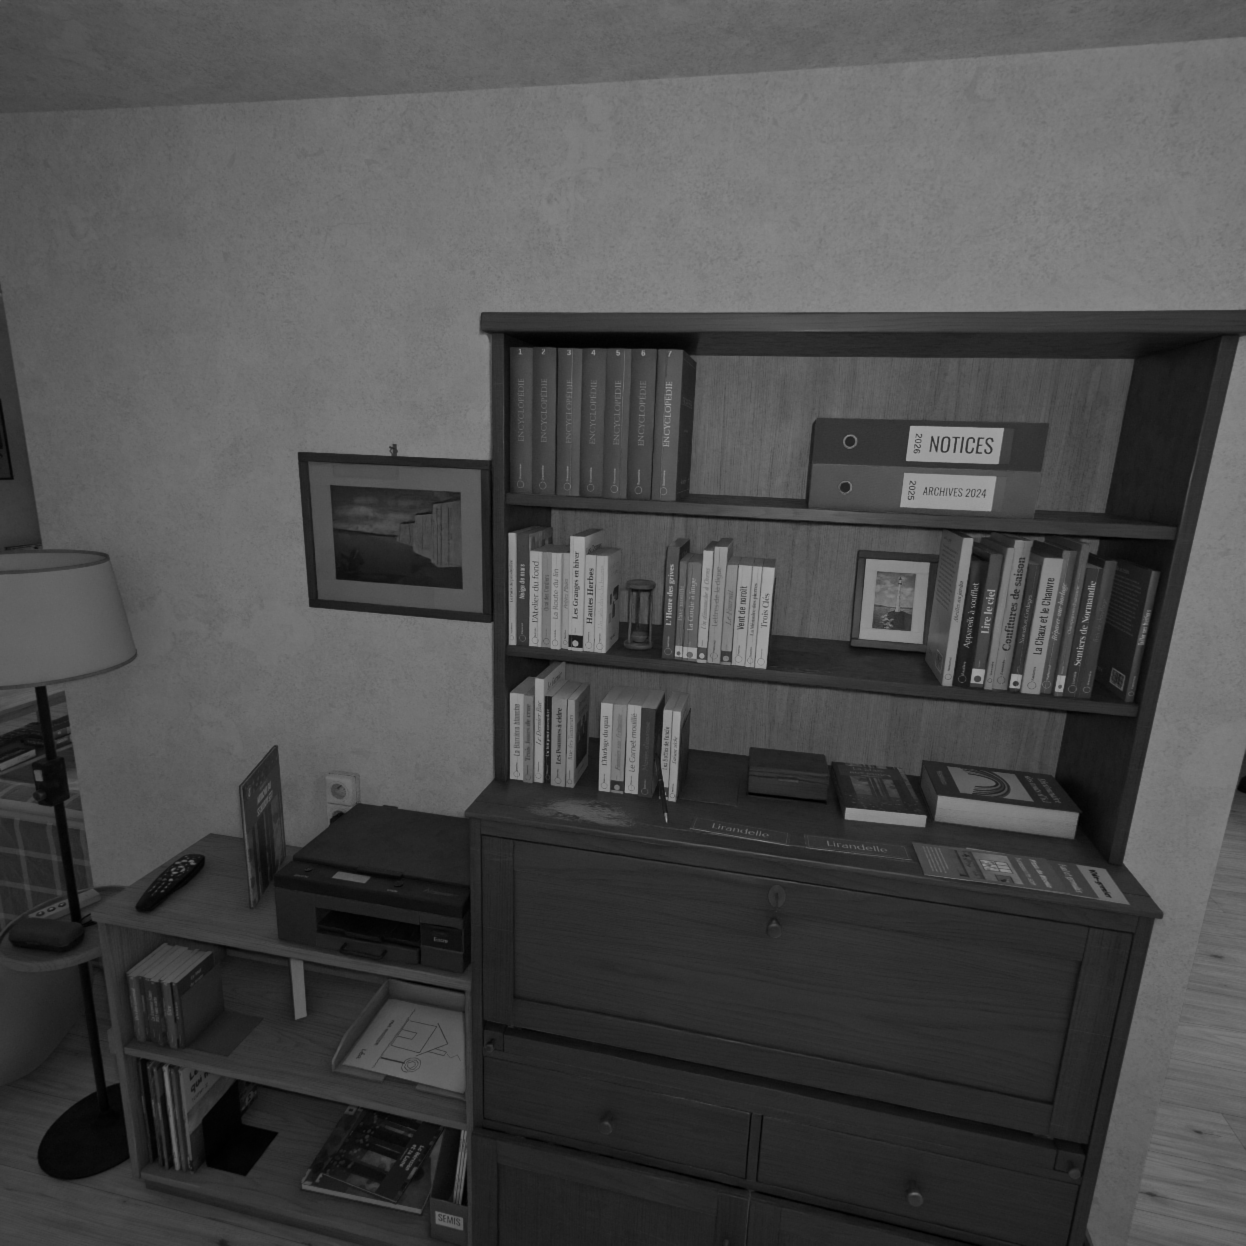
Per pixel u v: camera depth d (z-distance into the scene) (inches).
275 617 71.19
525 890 53.08
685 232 55.93
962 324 42.62
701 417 57.82
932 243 52.72
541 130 56.47
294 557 69.28
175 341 66.85
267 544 69.57
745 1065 52.20
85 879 97.58
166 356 67.38
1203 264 49.76
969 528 45.85
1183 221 49.47
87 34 51.57
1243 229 48.91
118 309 67.33
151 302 66.49
